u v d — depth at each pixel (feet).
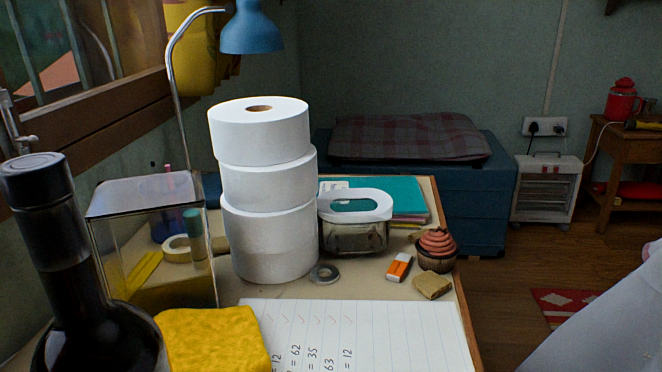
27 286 1.771
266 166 1.823
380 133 6.276
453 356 1.611
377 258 2.205
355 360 1.606
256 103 2.024
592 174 7.665
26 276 1.765
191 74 2.747
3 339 1.663
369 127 6.325
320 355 1.633
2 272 1.652
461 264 6.207
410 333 1.722
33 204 0.655
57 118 1.881
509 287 5.711
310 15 7.033
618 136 6.369
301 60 7.362
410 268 2.120
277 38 2.532
